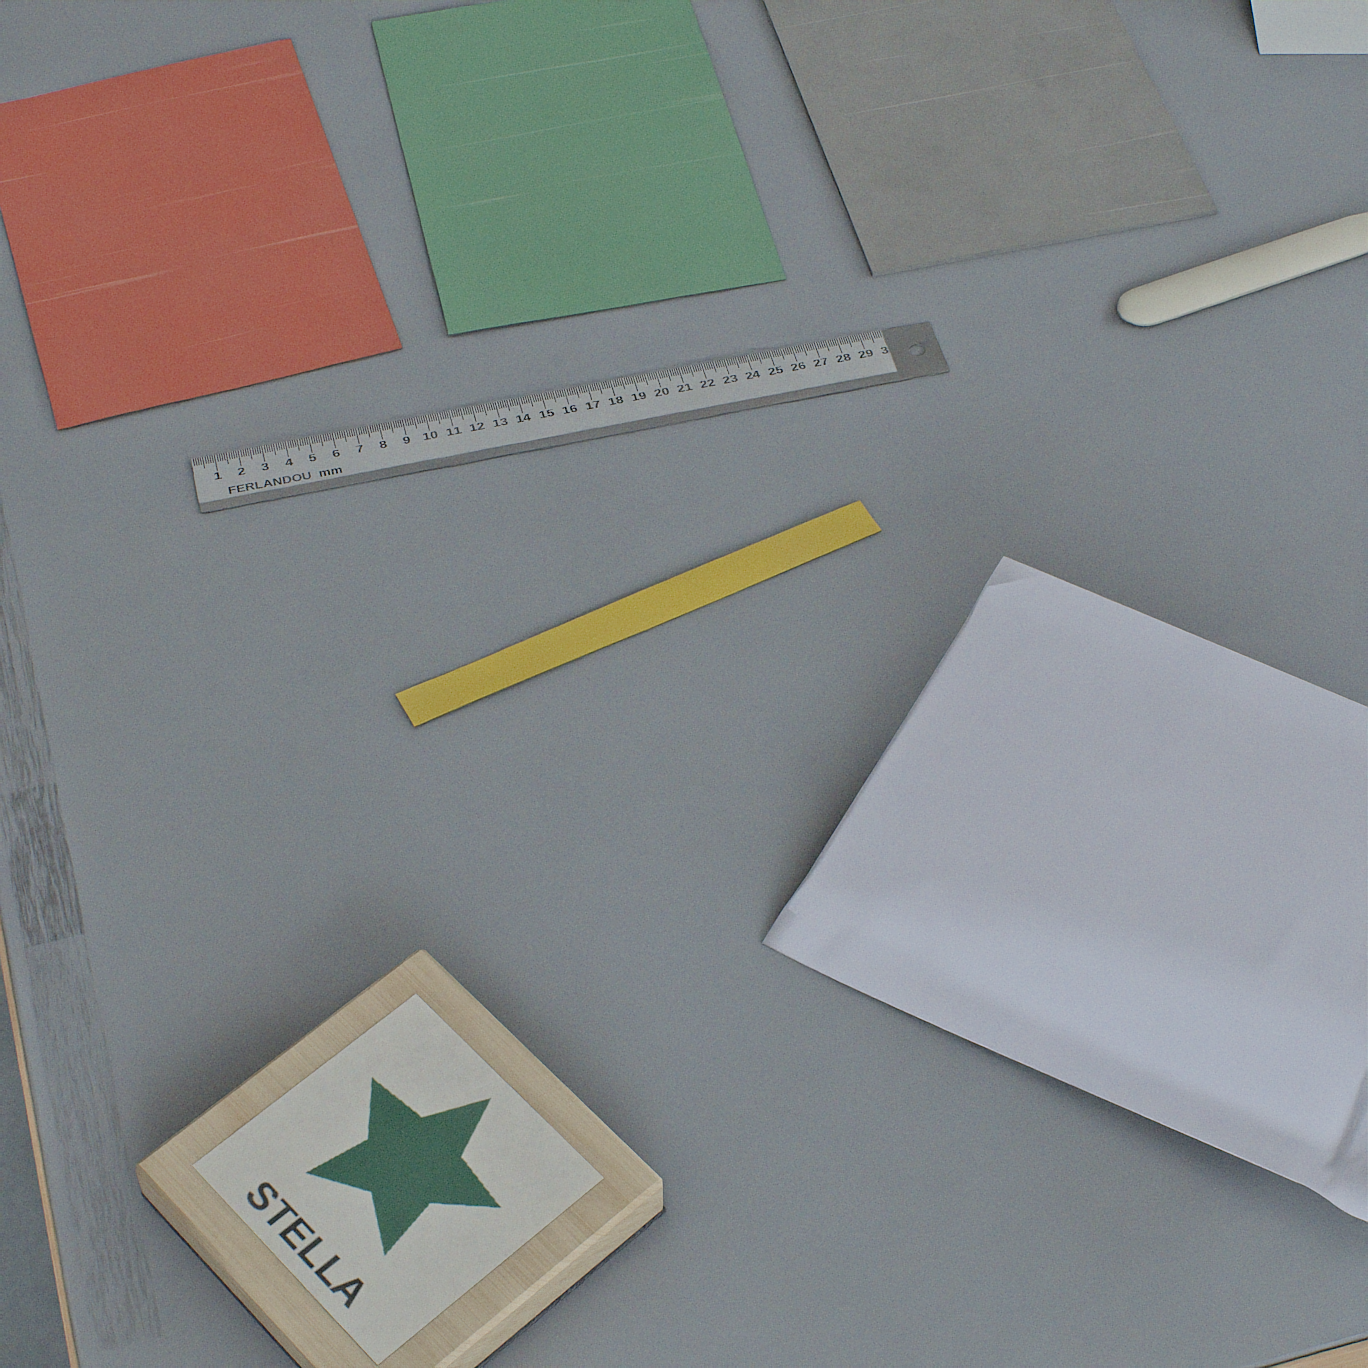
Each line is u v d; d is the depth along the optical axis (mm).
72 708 1159
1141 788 1080
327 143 1349
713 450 1237
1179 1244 1017
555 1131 1018
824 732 1149
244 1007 1078
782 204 1324
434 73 1377
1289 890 1042
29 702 1161
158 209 1324
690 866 1113
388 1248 993
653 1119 1049
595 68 1377
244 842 1121
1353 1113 1014
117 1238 1023
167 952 1092
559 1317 1003
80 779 1139
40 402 1257
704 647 1175
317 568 1201
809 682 1164
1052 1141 1042
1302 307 1283
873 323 1279
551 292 1291
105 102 1367
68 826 1126
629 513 1216
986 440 1239
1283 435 1239
